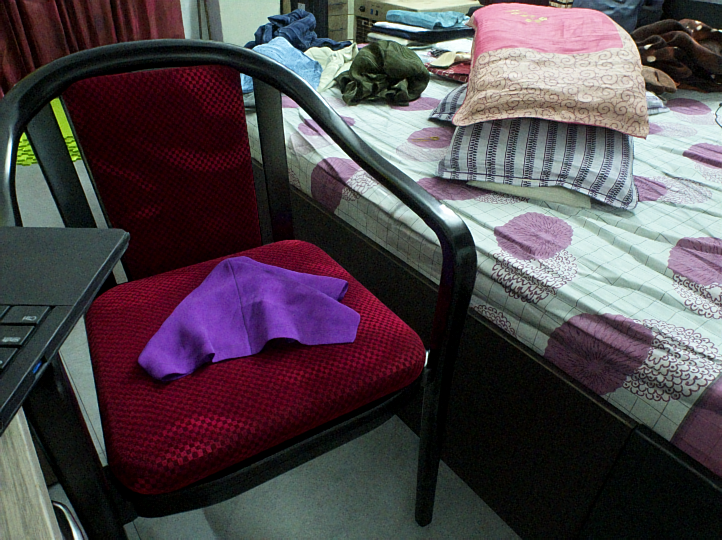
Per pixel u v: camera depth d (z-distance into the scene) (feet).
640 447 2.383
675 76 5.284
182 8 10.884
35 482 0.775
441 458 3.724
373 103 5.109
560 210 3.386
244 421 2.028
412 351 2.383
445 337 2.393
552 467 2.859
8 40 9.055
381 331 2.435
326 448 2.259
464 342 3.148
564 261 2.899
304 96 2.908
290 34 6.066
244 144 2.986
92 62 2.540
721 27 7.006
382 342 2.383
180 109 2.758
